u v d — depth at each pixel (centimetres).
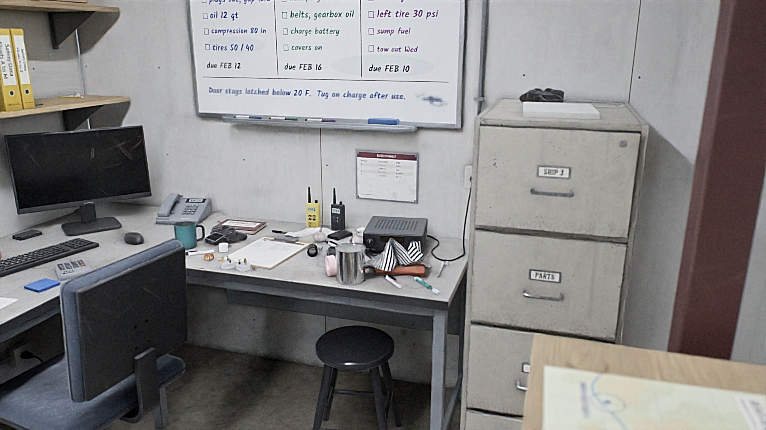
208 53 258.5
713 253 113.3
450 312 254.2
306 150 259.2
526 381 187.8
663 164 218.6
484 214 177.2
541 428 91.2
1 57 212.7
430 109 236.5
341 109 247.4
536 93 208.5
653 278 230.6
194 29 257.4
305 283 199.4
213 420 247.1
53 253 220.0
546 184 169.5
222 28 253.4
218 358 294.9
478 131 173.2
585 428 91.1
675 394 99.9
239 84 258.1
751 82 104.0
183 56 264.5
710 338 117.7
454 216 247.5
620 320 175.8
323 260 219.8
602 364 109.3
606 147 162.1
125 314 169.2
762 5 100.5
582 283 174.1
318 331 282.6
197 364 289.4
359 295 194.4
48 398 181.4
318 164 259.3
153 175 286.4
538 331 184.3
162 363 201.2
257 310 289.8
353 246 200.7
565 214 170.2
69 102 247.6
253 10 247.1
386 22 232.4
